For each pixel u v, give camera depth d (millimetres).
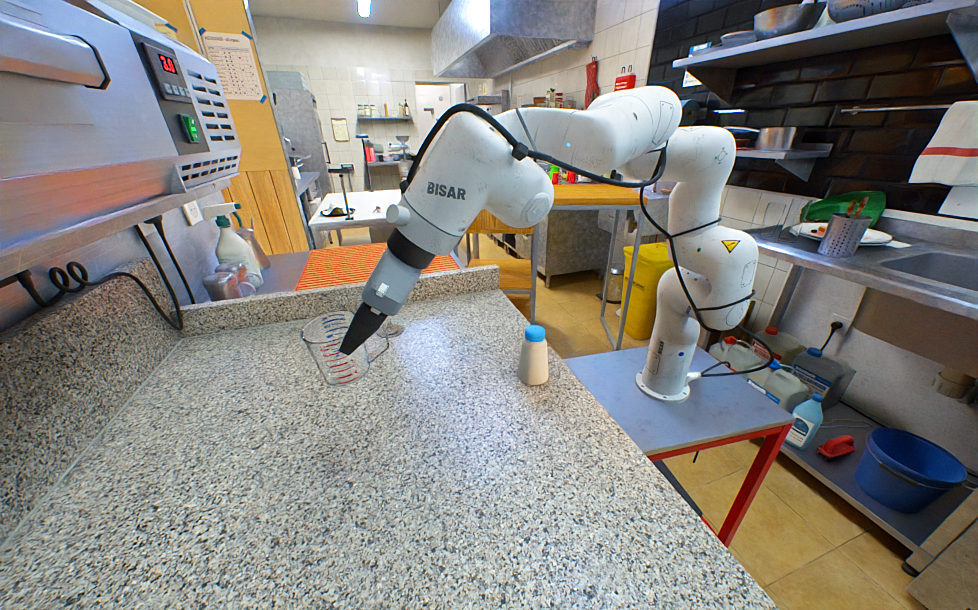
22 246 274
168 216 930
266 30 4867
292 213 2234
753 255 596
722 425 753
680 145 535
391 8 4551
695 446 730
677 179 570
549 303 2886
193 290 989
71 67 293
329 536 423
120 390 626
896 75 1352
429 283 983
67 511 454
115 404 611
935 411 1399
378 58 5416
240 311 849
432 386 668
